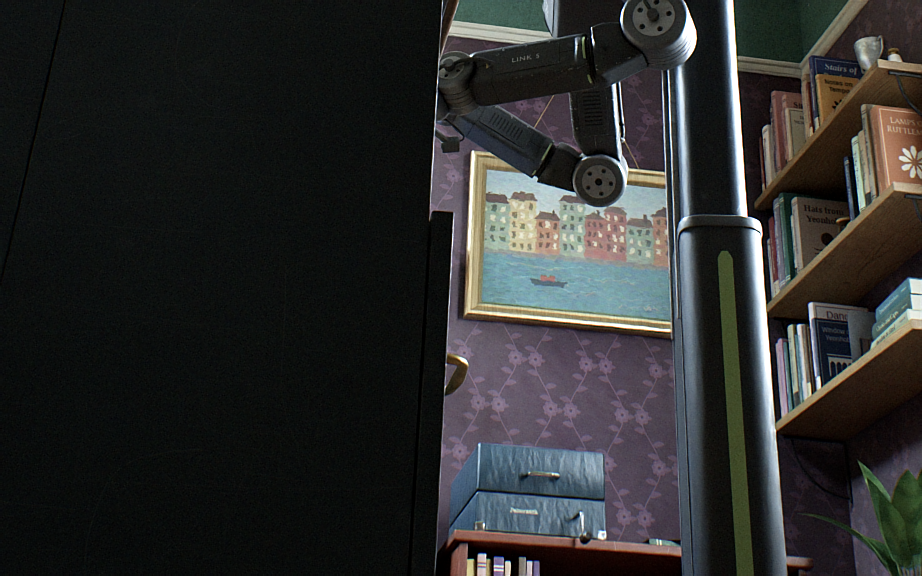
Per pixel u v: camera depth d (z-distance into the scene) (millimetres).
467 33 4494
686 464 1837
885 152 3589
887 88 3697
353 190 1168
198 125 1172
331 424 1072
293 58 1219
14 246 1095
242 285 1112
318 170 1171
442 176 4245
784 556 1728
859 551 3895
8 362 1052
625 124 4452
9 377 1047
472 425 3895
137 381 1062
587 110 2469
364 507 1048
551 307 4093
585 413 3970
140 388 1060
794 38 4740
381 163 1185
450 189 4229
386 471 1063
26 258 1092
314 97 1204
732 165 1984
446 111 2017
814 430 3976
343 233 1148
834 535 3938
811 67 4102
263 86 1200
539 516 3301
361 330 1112
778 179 4199
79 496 1017
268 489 1041
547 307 4091
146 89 1179
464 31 4494
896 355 3421
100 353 1067
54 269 1092
